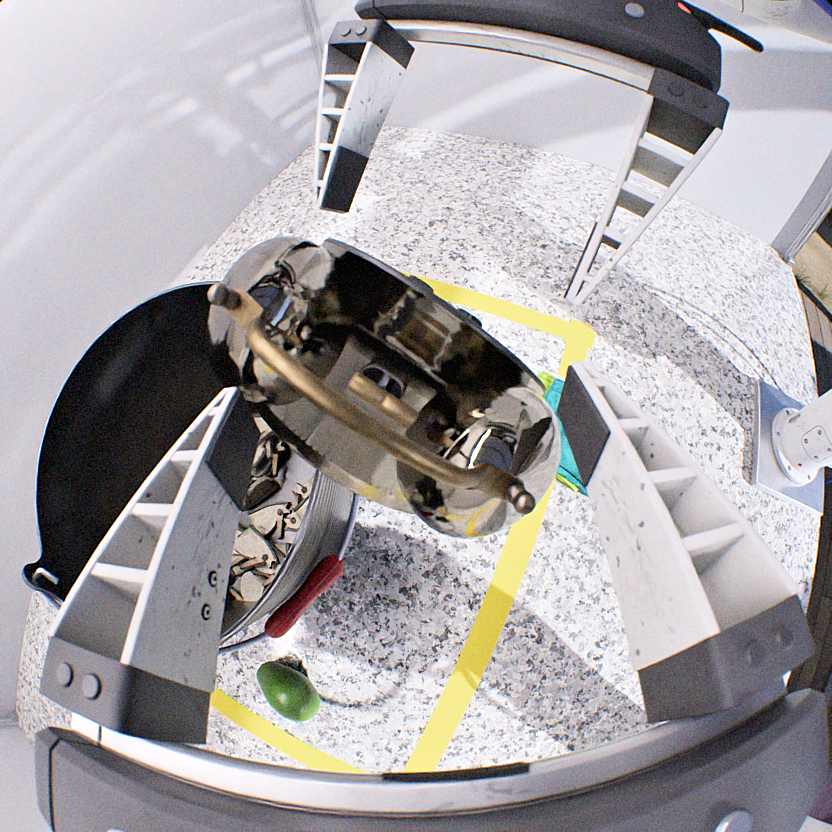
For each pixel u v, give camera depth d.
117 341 0.318
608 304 0.526
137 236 0.487
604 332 0.508
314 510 0.225
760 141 0.389
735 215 0.574
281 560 0.406
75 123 0.269
